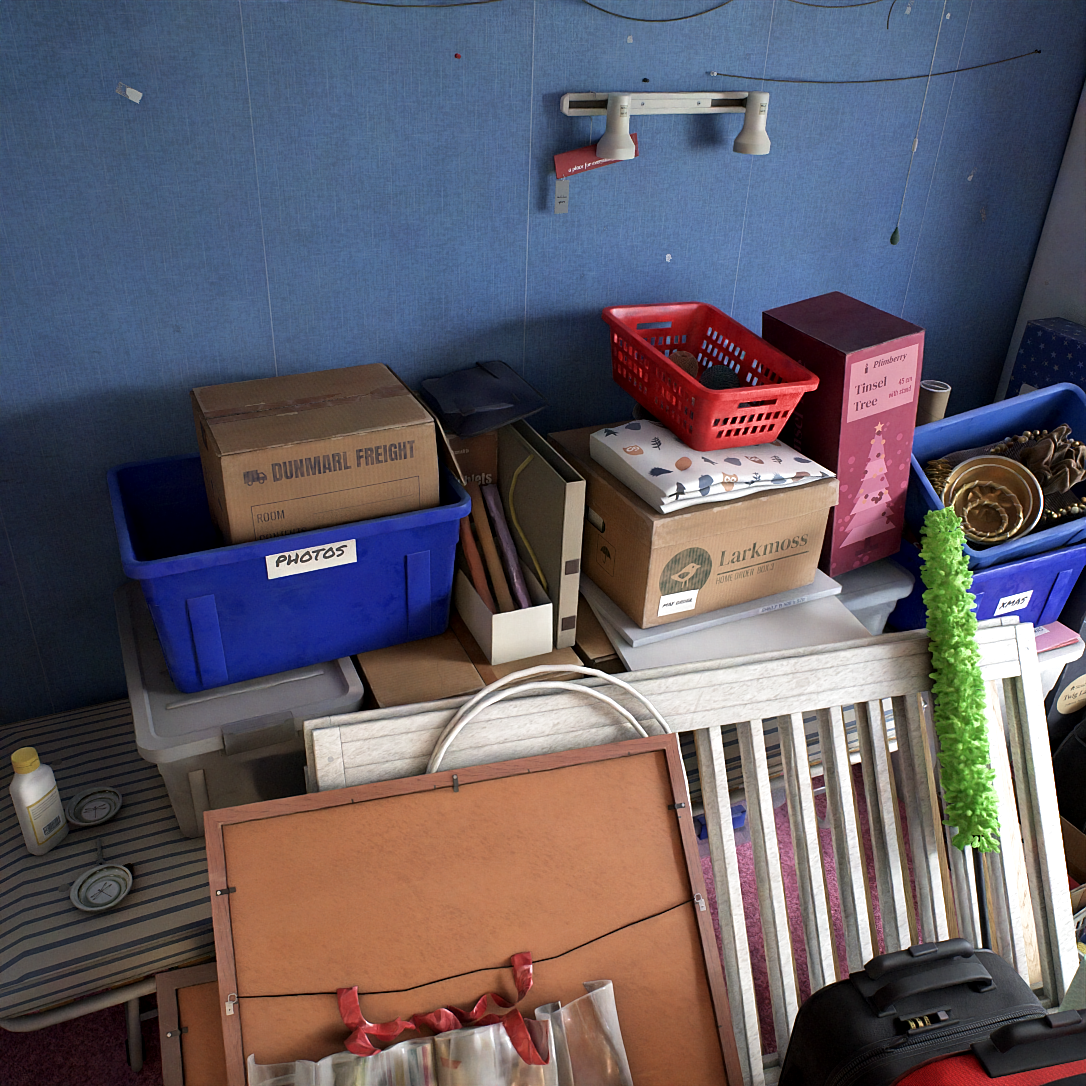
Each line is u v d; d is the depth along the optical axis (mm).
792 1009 1810
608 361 2281
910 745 1914
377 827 1596
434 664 1835
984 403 2882
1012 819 2050
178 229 1774
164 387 1895
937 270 2564
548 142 1978
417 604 1836
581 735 1740
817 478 1944
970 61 2301
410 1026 1518
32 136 1618
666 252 2208
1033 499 2095
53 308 1751
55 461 1877
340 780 1632
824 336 1947
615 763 1710
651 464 1842
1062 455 2131
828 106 2203
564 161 1981
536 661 1856
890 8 2144
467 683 1790
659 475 1809
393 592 1802
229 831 1546
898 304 2564
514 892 1619
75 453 1885
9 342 1748
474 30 1821
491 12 1819
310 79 1747
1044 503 2182
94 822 1786
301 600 1728
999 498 2125
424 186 1918
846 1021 1443
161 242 1773
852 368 1897
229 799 1772
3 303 1715
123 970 1615
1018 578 2233
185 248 1794
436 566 1811
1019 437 2254
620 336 2038
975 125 2394
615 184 2081
